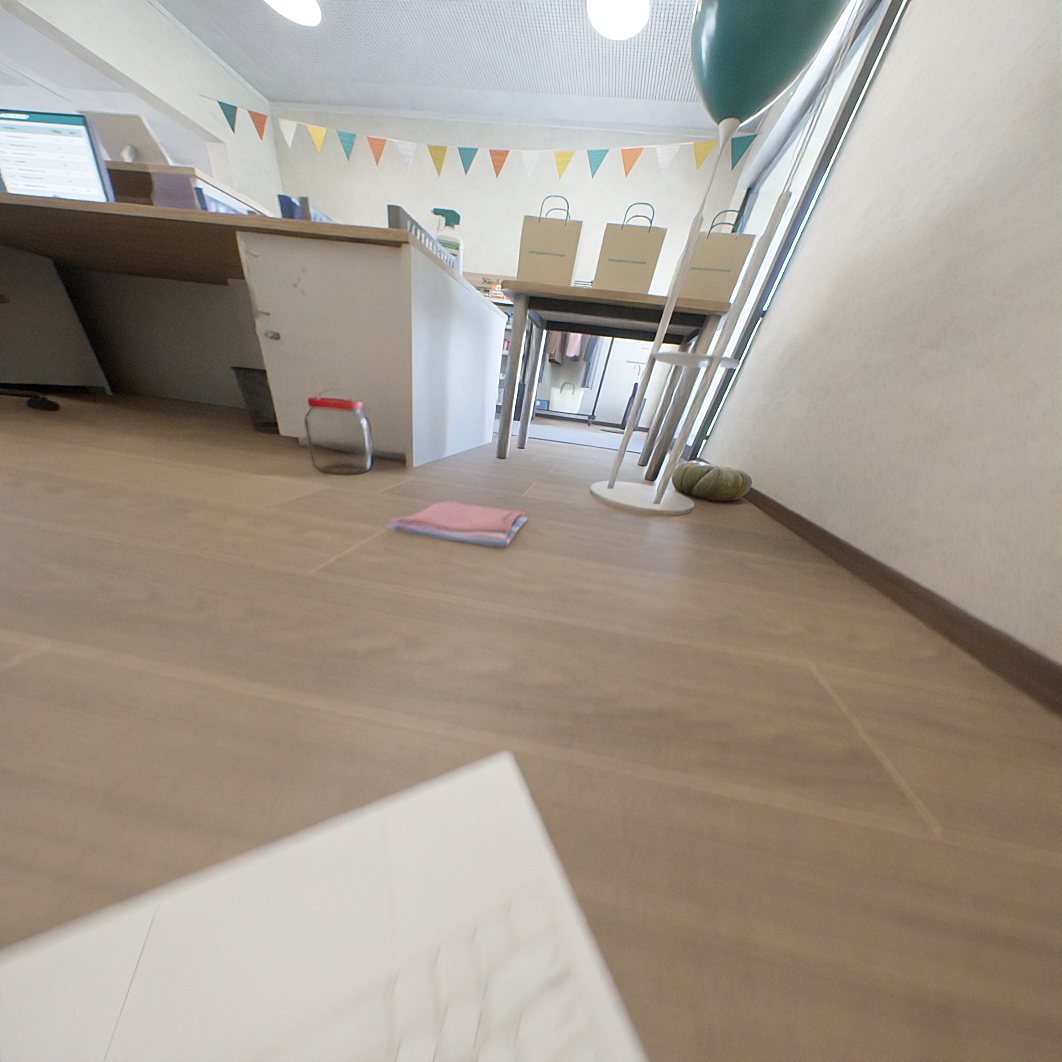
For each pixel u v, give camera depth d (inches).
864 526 28.84
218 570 17.90
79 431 40.32
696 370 45.61
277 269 34.98
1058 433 18.31
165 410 60.51
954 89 32.64
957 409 23.93
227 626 14.30
